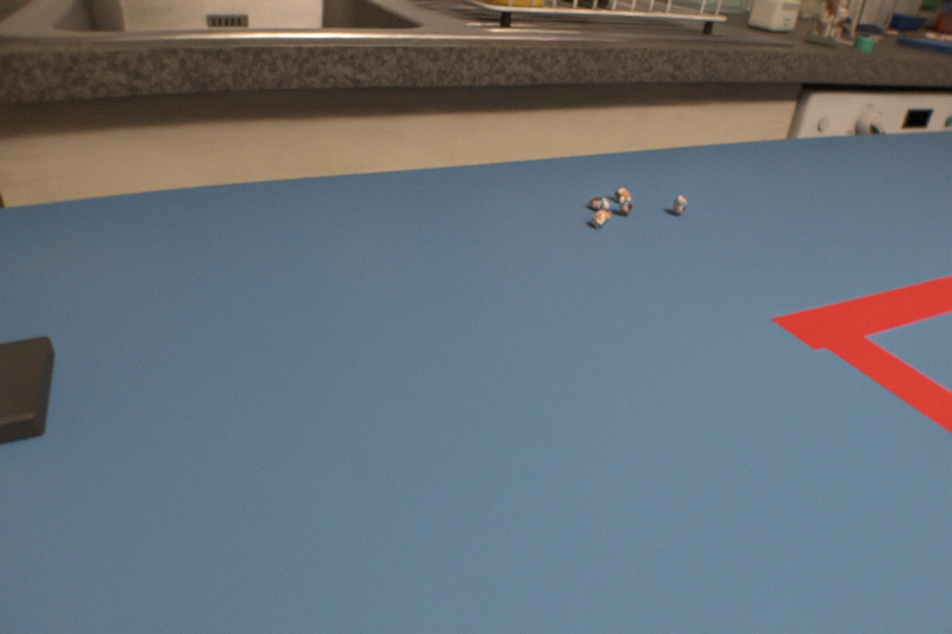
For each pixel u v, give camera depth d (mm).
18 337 297
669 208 515
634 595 208
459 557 215
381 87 605
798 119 926
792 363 334
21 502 216
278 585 200
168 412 263
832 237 491
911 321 384
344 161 667
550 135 762
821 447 278
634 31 861
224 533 215
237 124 603
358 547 215
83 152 555
